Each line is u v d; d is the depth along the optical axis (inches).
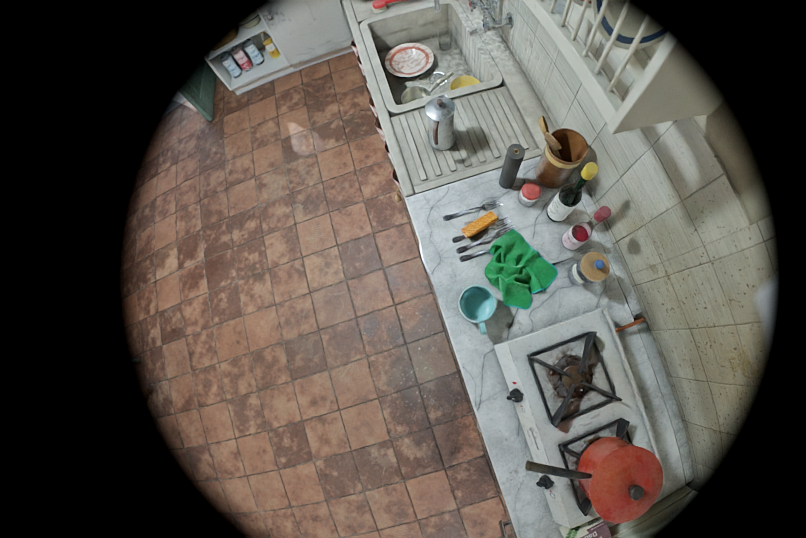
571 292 34.61
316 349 67.97
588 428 28.58
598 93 17.08
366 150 78.72
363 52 43.40
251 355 67.99
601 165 32.83
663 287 29.13
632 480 22.09
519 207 37.01
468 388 32.68
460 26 46.06
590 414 28.86
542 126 27.78
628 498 21.77
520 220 36.65
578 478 22.66
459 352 33.52
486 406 32.22
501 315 34.26
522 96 40.65
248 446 63.39
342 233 73.83
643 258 30.99
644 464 22.46
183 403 65.59
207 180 78.81
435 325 68.46
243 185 77.84
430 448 62.87
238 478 61.68
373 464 62.35
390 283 70.83
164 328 69.84
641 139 25.47
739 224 18.42
